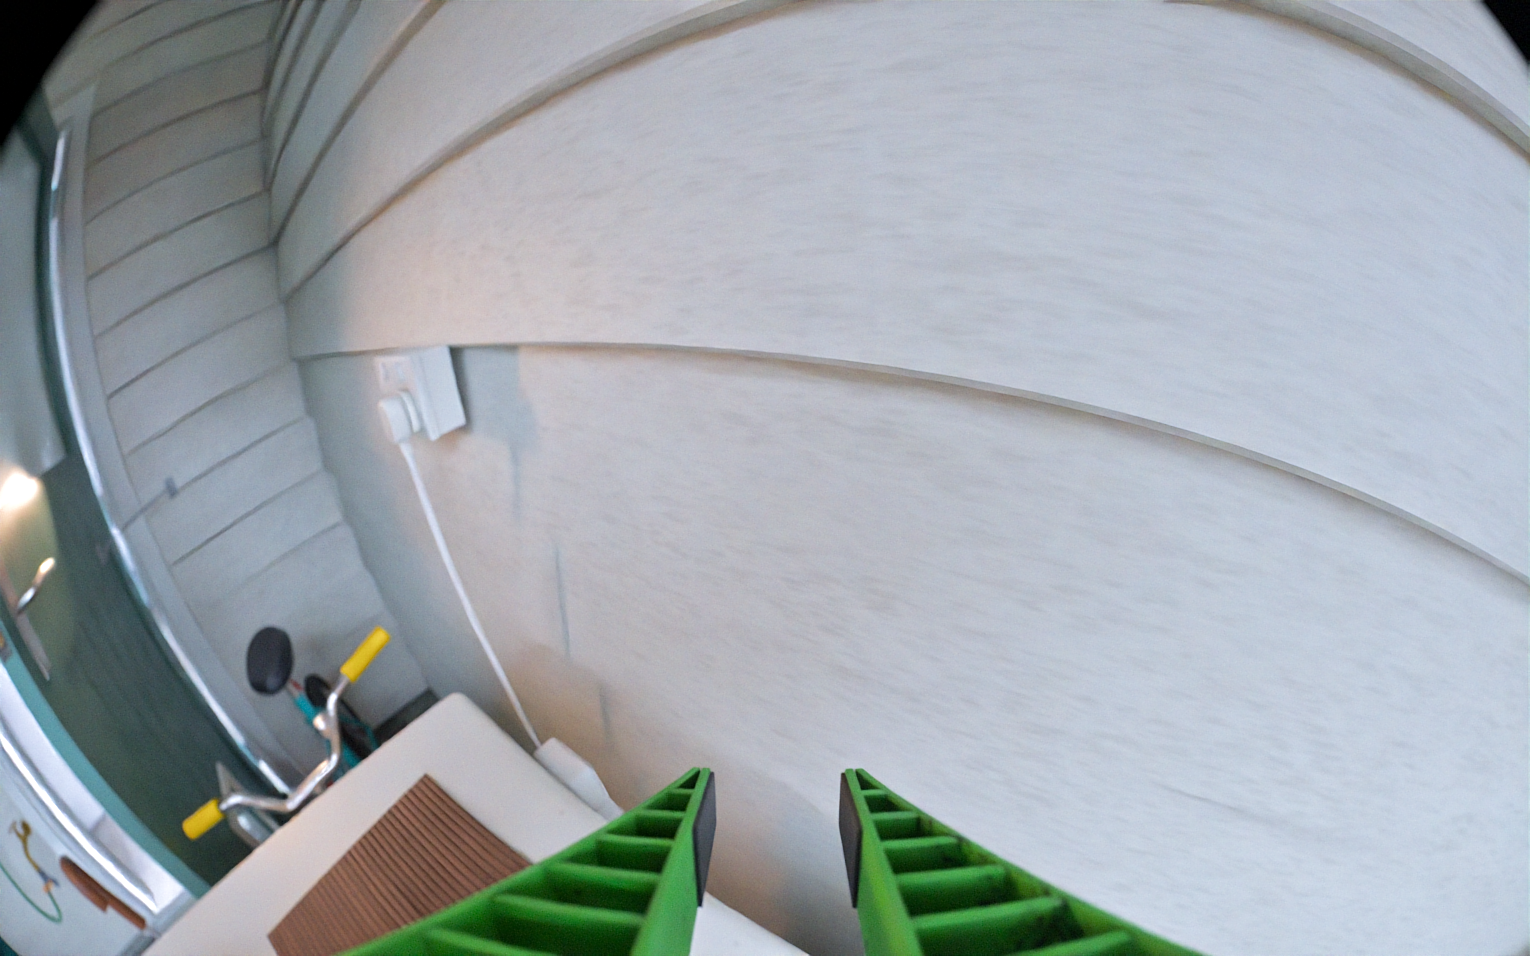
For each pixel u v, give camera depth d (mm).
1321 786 146
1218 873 205
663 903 65
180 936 143
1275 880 183
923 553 226
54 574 254
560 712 620
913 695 281
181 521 737
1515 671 69
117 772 278
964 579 219
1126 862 238
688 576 316
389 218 364
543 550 447
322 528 1099
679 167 194
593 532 357
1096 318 138
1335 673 135
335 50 296
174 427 673
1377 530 113
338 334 558
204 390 717
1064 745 219
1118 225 122
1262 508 140
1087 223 127
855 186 161
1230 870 200
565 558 429
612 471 321
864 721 308
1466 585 88
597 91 196
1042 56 107
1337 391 100
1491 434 61
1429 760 106
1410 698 112
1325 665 137
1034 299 147
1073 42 99
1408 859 124
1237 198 97
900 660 253
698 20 146
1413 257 64
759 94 161
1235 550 151
